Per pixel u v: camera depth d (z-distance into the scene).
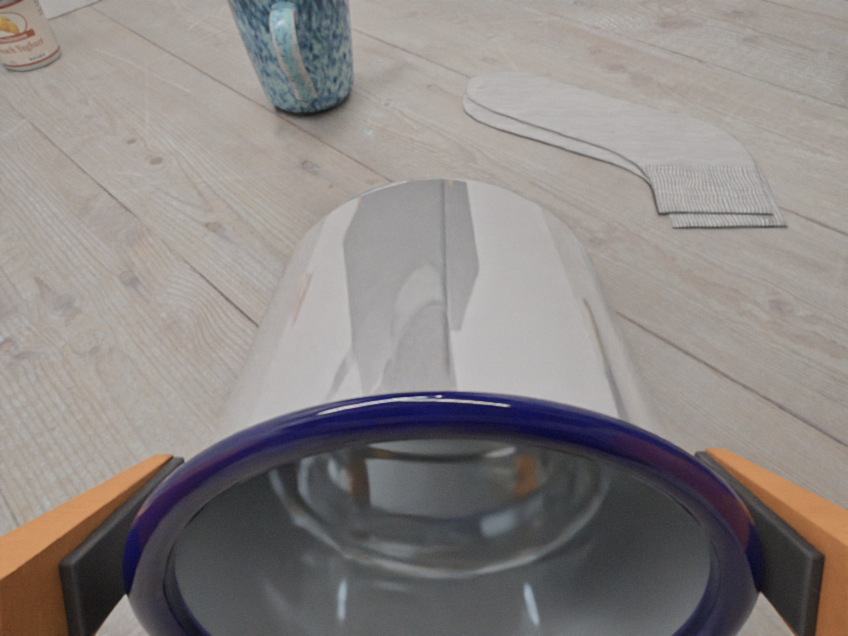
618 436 0.059
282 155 0.417
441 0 0.570
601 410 0.070
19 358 0.311
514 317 0.079
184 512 0.066
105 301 0.335
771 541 0.078
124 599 0.229
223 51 0.528
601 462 0.062
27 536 0.071
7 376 0.304
